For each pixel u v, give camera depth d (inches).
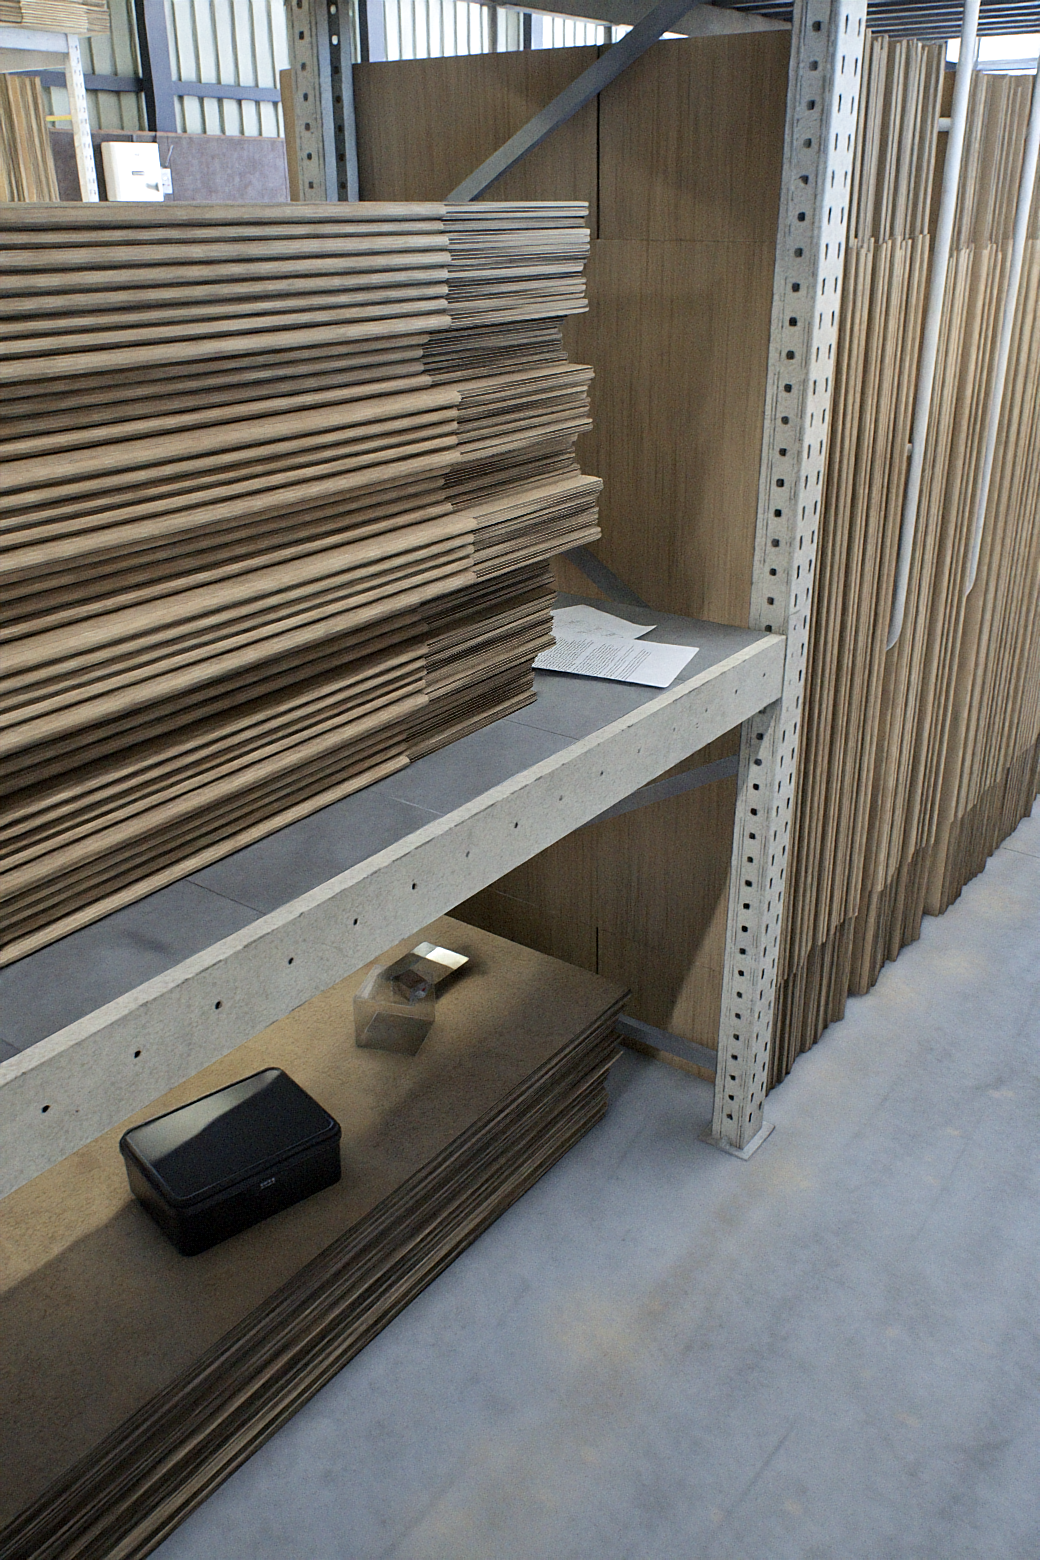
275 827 59.80
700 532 93.47
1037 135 104.24
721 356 87.41
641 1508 76.73
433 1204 87.50
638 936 112.13
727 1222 98.06
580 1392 84.18
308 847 58.79
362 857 57.88
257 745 57.09
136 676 49.05
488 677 71.18
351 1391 84.31
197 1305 73.37
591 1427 81.79
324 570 55.23
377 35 333.91
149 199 286.51
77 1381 68.70
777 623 86.92
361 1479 78.53
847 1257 94.79
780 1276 93.15
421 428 59.07
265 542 54.09
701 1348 87.36
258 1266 76.00
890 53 82.20
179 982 48.72
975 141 94.75
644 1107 110.45
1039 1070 114.93
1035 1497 77.30
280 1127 81.03
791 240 77.60
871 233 87.01
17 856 48.41
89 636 46.48
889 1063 115.92
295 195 104.07
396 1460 79.70
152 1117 88.37
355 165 98.81
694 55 80.95
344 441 55.21
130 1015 47.07
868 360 90.32
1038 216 108.19
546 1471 78.98
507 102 89.82
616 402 93.59
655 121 84.03
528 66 87.88
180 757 53.39
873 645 104.75
